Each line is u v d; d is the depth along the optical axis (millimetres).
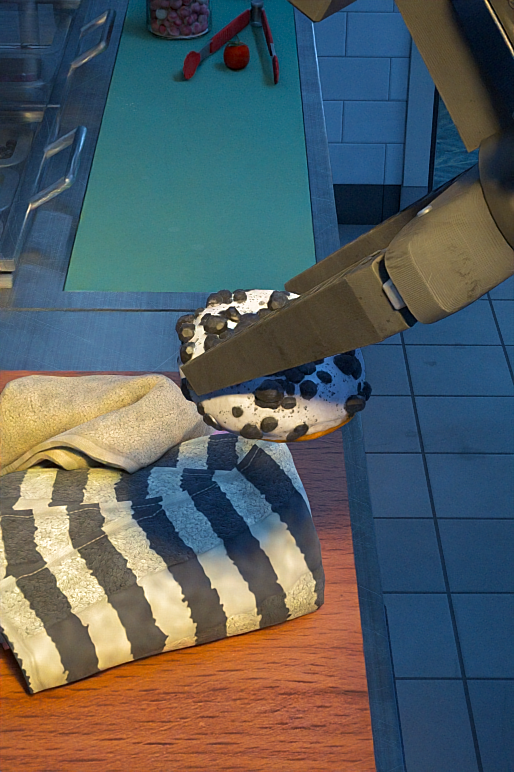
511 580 2428
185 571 861
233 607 863
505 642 2298
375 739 818
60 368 1155
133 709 831
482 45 526
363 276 530
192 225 1380
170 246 1342
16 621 832
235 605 864
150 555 861
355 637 885
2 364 1159
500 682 2221
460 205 524
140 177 1474
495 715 2161
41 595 843
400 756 808
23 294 1259
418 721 2149
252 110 1634
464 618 2345
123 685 848
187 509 886
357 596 918
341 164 3513
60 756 800
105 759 798
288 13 1935
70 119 1605
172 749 805
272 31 1871
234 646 877
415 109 3434
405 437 2789
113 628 836
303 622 896
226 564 871
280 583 875
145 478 920
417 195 3536
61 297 1255
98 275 1291
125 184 1459
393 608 2364
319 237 1361
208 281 1284
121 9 1941
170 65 1757
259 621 873
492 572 2445
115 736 813
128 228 1373
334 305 544
